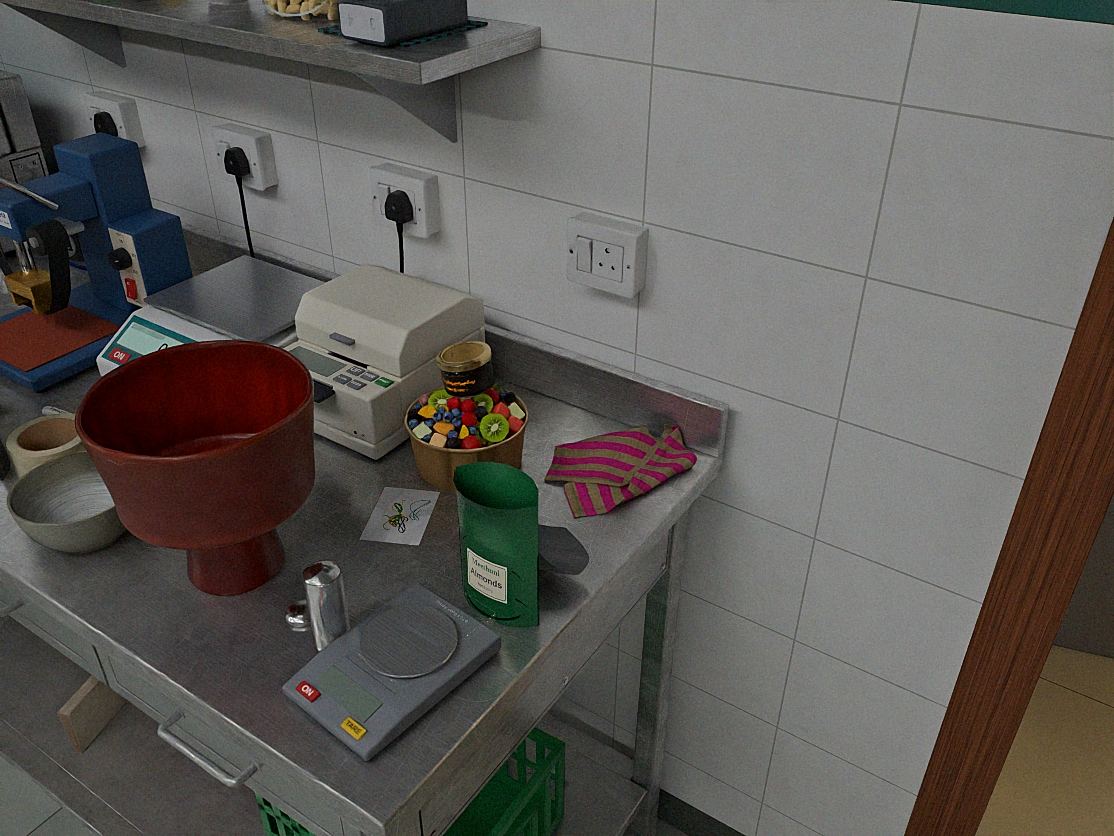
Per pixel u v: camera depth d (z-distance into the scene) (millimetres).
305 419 1011
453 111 1354
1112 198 946
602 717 1823
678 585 1461
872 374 1180
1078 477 1087
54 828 1843
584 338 1417
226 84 1607
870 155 1060
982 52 952
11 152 1812
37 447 1321
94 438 1006
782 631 1460
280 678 1001
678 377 1351
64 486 1218
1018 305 1044
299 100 1526
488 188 1390
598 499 1252
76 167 1510
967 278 1062
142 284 1556
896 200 1067
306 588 984
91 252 1603
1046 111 944
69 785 1694
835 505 1300
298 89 1516
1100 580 2123
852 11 1003
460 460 1227
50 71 1881
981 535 1196
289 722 954
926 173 1035
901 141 1035
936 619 1291
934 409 1155
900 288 1110
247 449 944
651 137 1203
